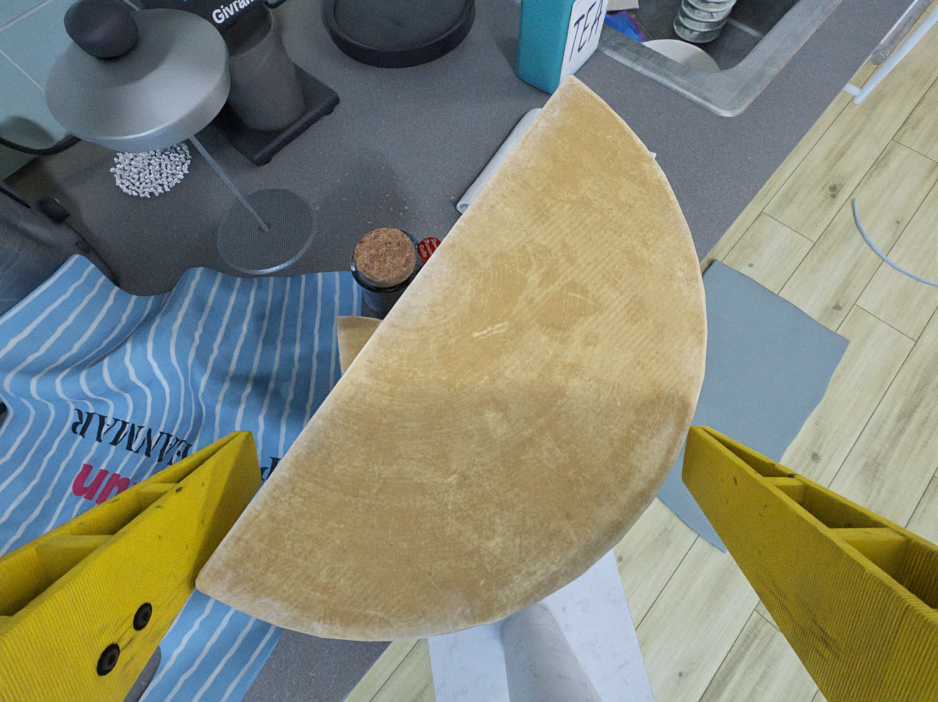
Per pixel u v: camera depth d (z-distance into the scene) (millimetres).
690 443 98
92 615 57
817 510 72
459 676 1050
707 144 452
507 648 910
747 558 78
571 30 419
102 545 61
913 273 1380
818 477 1185
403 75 501
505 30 520
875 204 1472
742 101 464
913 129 1573
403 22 508
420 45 485
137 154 464
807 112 461
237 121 460
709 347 1315
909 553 60
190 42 241
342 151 466
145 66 229
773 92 472
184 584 75
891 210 1461
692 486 97
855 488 1172
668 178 439
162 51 233
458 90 490
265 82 478
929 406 1238
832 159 1541
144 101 229
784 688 1029
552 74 458
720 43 734
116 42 222
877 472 1184
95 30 215
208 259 426
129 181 463
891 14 506
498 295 92
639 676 1037
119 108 227
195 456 87
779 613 70
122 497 72
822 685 61
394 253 322
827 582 60
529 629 896
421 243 242
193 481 78
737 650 1058
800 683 1031
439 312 89
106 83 226
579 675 673
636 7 764
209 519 82
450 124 474
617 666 1046
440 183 447
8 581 58
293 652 311
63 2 420
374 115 482
